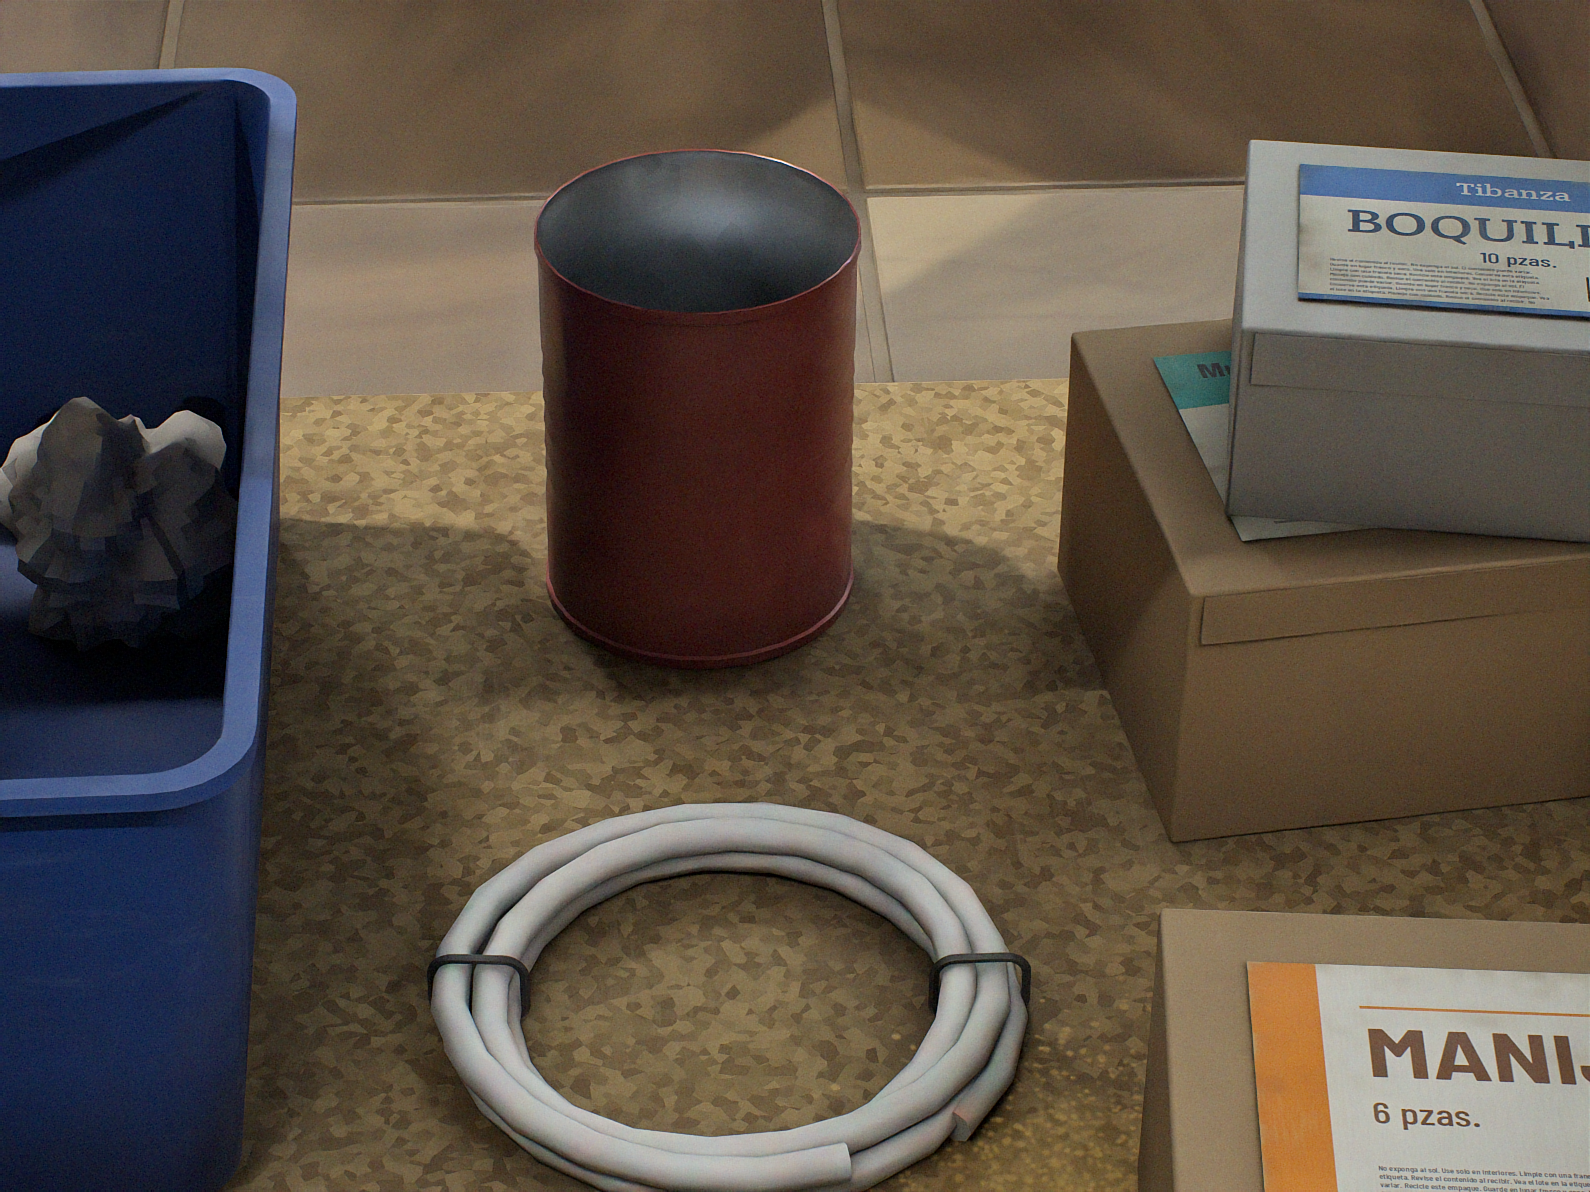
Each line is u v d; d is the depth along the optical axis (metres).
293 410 1.001
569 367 0.877
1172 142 1.575
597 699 0.899
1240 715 0.839
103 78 0.897
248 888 0.775
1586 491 0.824
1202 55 1.638
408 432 0.992
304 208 1.528
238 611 0.722
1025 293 1.475
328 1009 0.809
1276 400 0.820
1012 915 0.836
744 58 1.632
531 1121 0.761
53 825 0.685
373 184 1.541
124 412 0.942
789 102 1.600
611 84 1.612
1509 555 0.829
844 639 0.920
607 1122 0.760
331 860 0.850
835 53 1.642
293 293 1.470
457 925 0.809
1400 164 0.868
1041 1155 0.775
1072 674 0.909
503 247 1.500
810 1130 0.758
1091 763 0.881
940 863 0.828
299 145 1.567
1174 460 0.858
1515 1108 0.685
